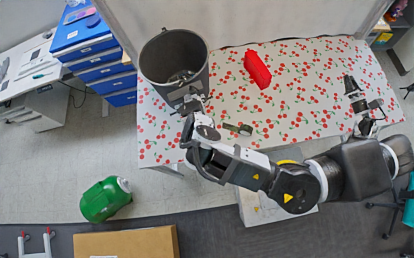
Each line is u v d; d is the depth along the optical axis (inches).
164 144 33.79
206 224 56.53
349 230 51.67
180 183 61.29
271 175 13.90
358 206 53.68
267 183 13.93
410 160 12.92
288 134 32.50
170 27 32.53
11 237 58.38
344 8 31.75
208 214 57.46
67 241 57.25
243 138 32.95
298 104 34.19
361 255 48.54
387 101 32.86
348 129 31.80
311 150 61.12
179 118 35.22
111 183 51.93
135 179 62.89
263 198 40.13
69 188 63.59
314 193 13.46
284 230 53.96
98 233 51.60
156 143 33.98
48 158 68.37
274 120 33.56
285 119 33.45
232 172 13.61
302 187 13.42
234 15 32.10
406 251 46.36
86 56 43.70
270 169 13.78
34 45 50.66
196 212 57.86
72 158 67.41
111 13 26.66
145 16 29.62
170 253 48.43
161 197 60.28
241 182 14.22
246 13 31.98
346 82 22.54
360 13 32.84
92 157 66.83
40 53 45.86
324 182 13.34
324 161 14.43
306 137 32.04
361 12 32.53
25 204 62.67
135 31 32.64
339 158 13.63
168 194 60.43
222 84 36.86
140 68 26.92
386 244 48.30
